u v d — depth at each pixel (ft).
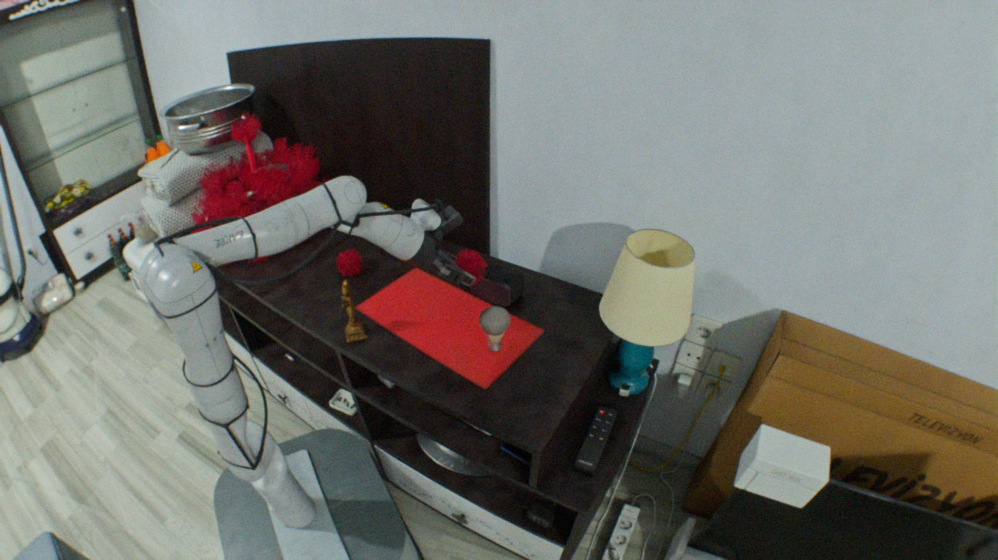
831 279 2.666
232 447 2.109
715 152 2.739
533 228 3.891
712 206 2.948
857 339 2.659
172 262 1.481
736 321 3.285
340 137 4.445
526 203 3.792
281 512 2.701
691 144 2.804
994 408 2.098
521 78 3.197
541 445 2.423
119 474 3.825
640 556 3.616
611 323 2.857
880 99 1.920
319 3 3.719
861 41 1.820
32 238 6.159
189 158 4.140
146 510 3.547
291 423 4.837
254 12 4.241
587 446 2.845
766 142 2.503
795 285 2.858
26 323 5.201
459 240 4.294
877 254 2.374
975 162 1.692
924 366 2.385
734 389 3.608
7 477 3.320
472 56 3.226
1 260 5.511
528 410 2.626
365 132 4.220
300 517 2.815
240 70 4.830
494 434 2.525
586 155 3.275
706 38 2.364
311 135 4.681
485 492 3.364
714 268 3.177
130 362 5.346
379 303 3.401
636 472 4.414
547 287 3.588
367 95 3.963
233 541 2.702
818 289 2.761
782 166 2.519
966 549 1.695
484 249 4.187
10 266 5.729
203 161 4.208
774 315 3.069
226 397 1.901
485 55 3.168
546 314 3.329
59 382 4.793
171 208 4.081
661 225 3.246
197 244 1.717
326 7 3.707
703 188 2.919
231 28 4.607
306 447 3.536
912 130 1.877
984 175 1.683
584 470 2.720
